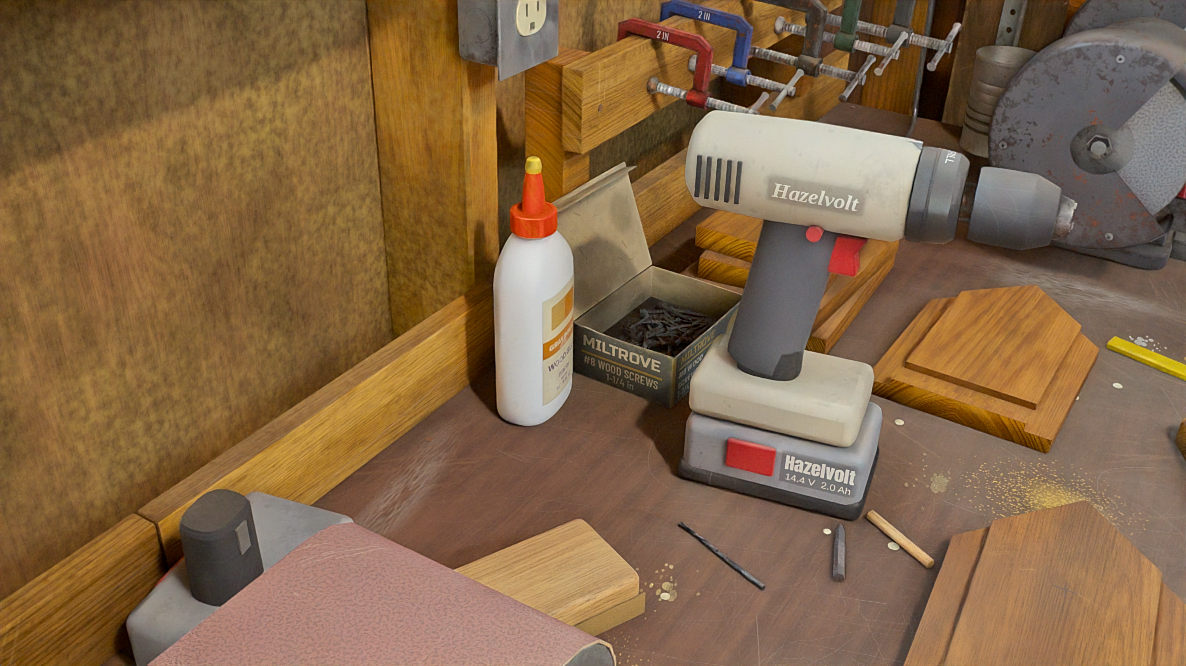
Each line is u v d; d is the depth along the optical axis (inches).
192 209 28.06
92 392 26.99
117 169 25.78
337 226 32.97
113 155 25.57
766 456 28.30
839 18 43.96
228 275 29.78
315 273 32.73
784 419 27.86
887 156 24.46
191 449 30.42
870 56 38.31
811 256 26.26
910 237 25.05
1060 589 25.43
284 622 13.48
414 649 13.16
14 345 24.74
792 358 27.94
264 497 25.76
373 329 35.87
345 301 34.27
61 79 23.86
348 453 29.28
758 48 39.14
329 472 28.82
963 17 64.85
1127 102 35.54
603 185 33.65
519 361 30.50
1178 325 37.51
